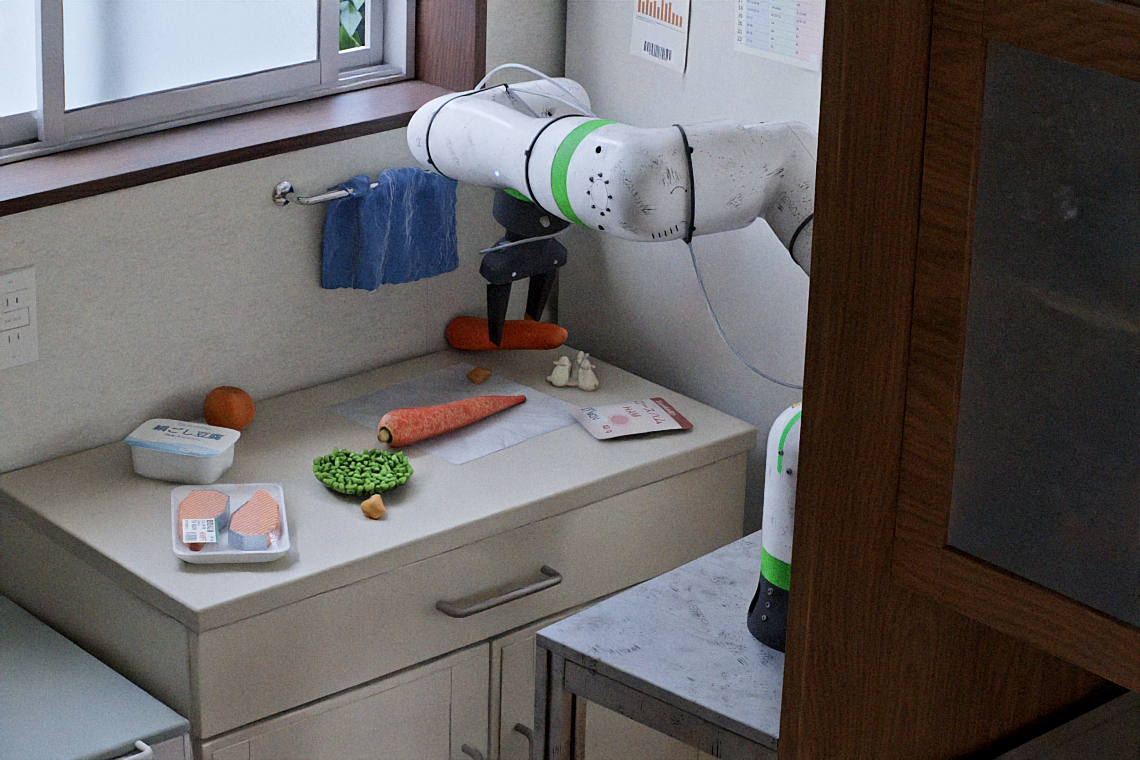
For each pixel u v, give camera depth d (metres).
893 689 2.002
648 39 3.564
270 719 3.113
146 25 3.401
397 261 3.547
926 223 1.854
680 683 2.793
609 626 2.909
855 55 1.771
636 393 3.597
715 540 3.529
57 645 3.162
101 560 3.112
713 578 3.023
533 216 3.512
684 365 3.655
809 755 1.958
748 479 3.611
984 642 2.063
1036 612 1.856
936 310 1.865
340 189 3.477
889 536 1.944
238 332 3.493
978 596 1.894
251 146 3.407
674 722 2.789
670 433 3.476
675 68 3.537
